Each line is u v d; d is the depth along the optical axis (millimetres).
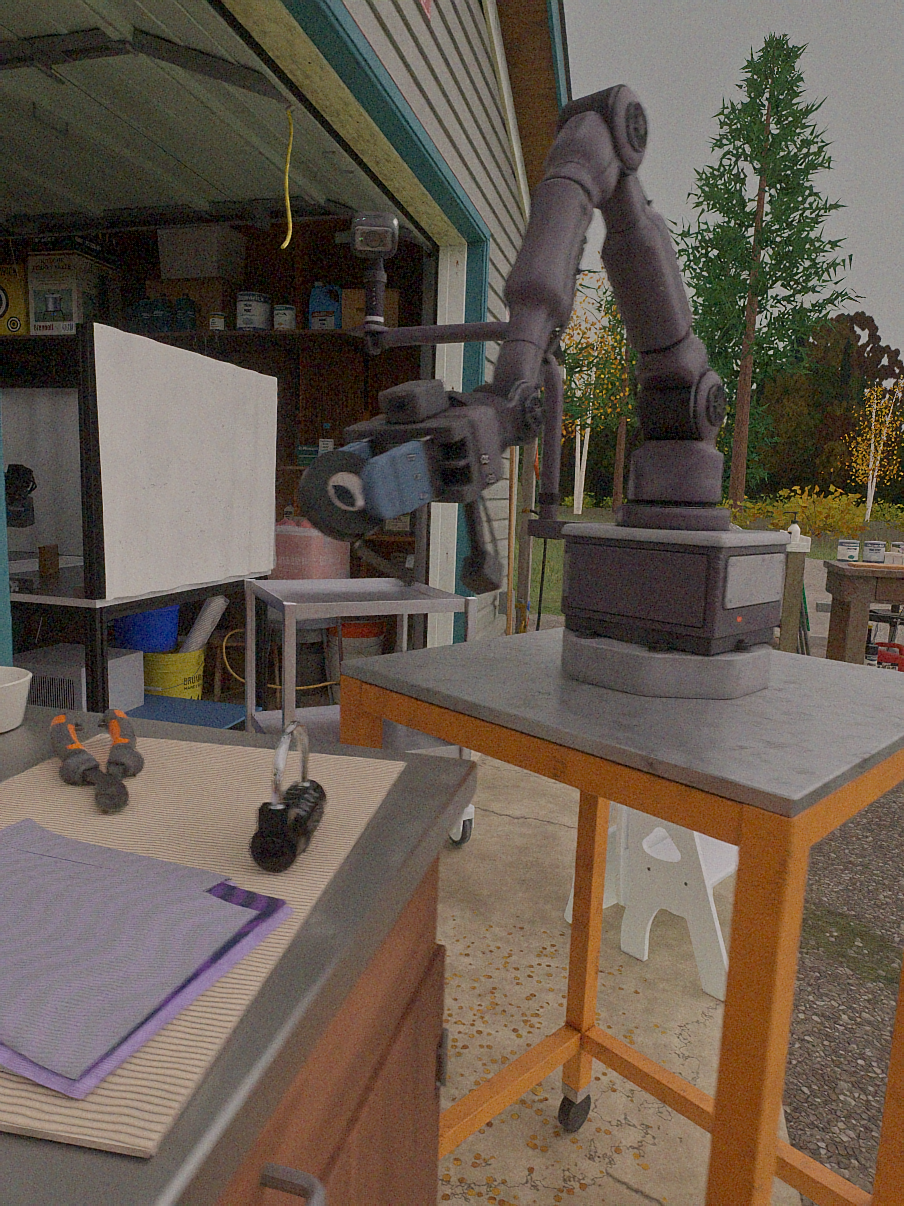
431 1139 751
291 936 432
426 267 3260
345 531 473
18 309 4184
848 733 725
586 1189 1311
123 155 2839
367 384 4212
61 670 2876
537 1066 1300
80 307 4104
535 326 621
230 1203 363
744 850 593
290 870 504
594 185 667
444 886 2295
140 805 596
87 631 2257
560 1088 1531
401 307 3741
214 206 3359
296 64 1831
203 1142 301
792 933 594
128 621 3529
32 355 4573
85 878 459
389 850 547
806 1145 1416
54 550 2824
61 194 3261
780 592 908
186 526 2597
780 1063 613
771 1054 596
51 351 4576
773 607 907
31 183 3140
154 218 3506
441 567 3332
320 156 2597
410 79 2246
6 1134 301
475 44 2859
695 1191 1314
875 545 4360
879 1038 1706
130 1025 346
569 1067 1409
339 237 3346
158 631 3572
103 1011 354
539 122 3678
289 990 392
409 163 2396
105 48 2147
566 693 835
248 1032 361
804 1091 1545
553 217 634
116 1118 304
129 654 3112
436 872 695
